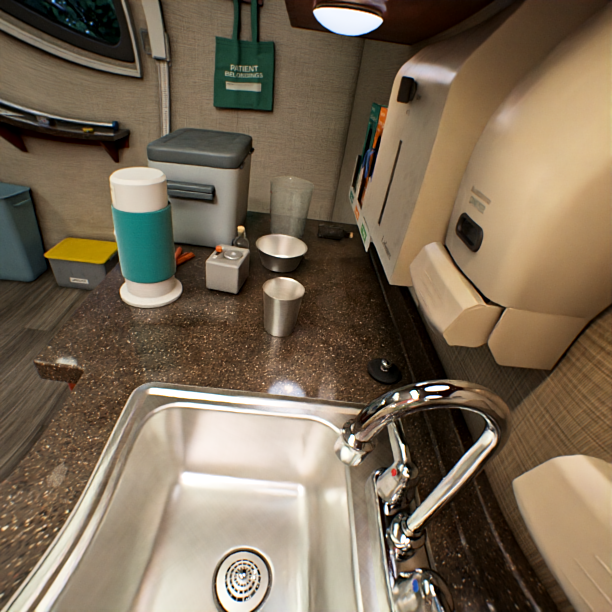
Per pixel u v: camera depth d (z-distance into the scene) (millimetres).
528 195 226
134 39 1594
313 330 655
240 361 565
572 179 206
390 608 298
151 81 1719
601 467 161
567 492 160
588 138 199
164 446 504
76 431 426
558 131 214
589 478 158
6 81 1774
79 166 1980
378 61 1230
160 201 570
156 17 1535
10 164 1987
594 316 267
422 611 270
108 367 521
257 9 1544
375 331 676
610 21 236
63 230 2224
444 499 278
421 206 408
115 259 2206
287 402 500
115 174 546
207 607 413
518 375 355
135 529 420
